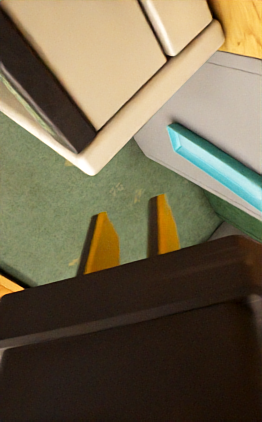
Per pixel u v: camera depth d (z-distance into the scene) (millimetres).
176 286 110
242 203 732
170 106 619
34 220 872
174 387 88
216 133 572
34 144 784
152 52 310
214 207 1265
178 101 581
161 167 1051
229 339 93
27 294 133
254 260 110
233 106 472
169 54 322
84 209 950
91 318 113
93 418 89
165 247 143
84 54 274
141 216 1093
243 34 334
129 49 295
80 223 963
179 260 118
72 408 93
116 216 1031
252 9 300
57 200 887
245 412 77
